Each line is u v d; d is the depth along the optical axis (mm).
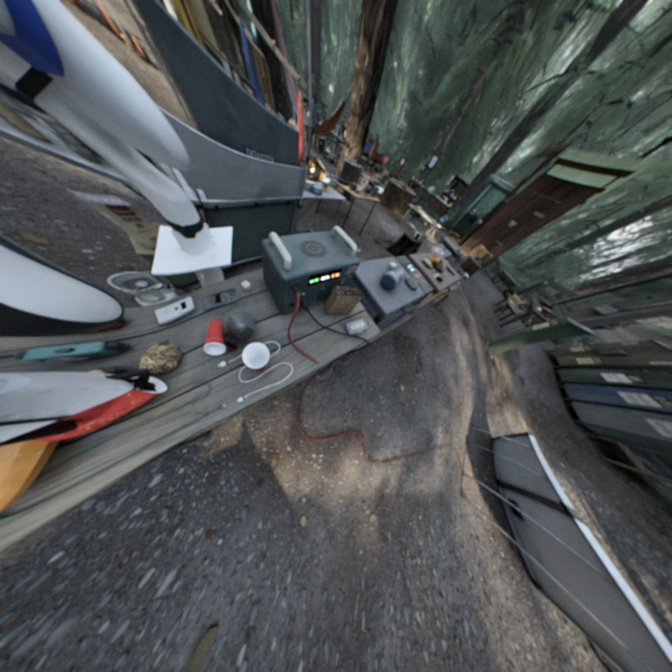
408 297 939
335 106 9474
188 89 621
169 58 592
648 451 2312
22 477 289
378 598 858
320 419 1244
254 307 623
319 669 743
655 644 932
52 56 298
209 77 623
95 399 267
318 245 572
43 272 189
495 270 6354
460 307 2839
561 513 1121
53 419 256
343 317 745
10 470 288
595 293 2359
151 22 567
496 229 4139
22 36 290
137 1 554
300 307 667
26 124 613
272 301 662
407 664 841
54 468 309
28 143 612
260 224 1236
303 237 569
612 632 945
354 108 2061
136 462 323
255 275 687
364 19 1812
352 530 914
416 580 942
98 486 307
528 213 3665
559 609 1119
